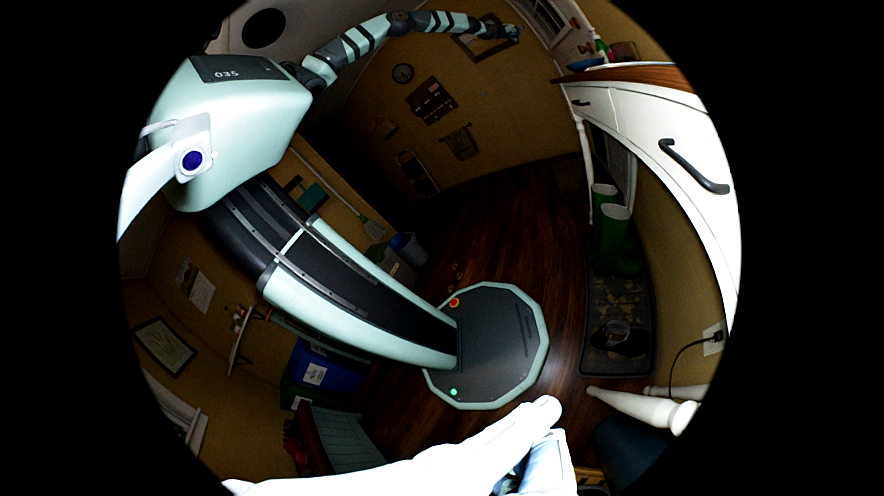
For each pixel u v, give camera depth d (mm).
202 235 368
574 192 809
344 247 320
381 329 308
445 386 435
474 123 1351
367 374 956
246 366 498
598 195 350
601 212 314
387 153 2188
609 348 262
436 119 1459
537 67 528
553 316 545
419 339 386
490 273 943
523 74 659
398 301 389
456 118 1378
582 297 490
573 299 519
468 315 590
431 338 425
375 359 1020
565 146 1028
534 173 1250
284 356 789
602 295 415
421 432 472
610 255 361
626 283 337
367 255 1280
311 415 406
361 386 892
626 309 291
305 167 1010
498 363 397
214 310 408
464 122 1386
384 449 432
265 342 701
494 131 1332
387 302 358
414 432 484
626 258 342
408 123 1633
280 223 211
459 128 1417
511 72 696
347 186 1300
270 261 175
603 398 115
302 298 204
